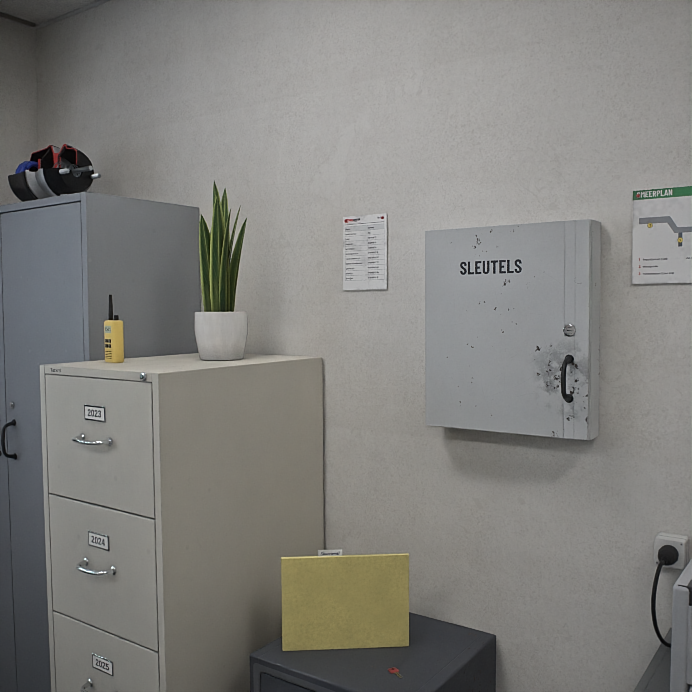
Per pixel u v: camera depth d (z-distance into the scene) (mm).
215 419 1816
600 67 1689
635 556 1694
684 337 1613
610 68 1677
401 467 2048
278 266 2270
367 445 2110
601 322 1716
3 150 2852
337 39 2106
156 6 2535
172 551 1710
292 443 2065
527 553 1846
